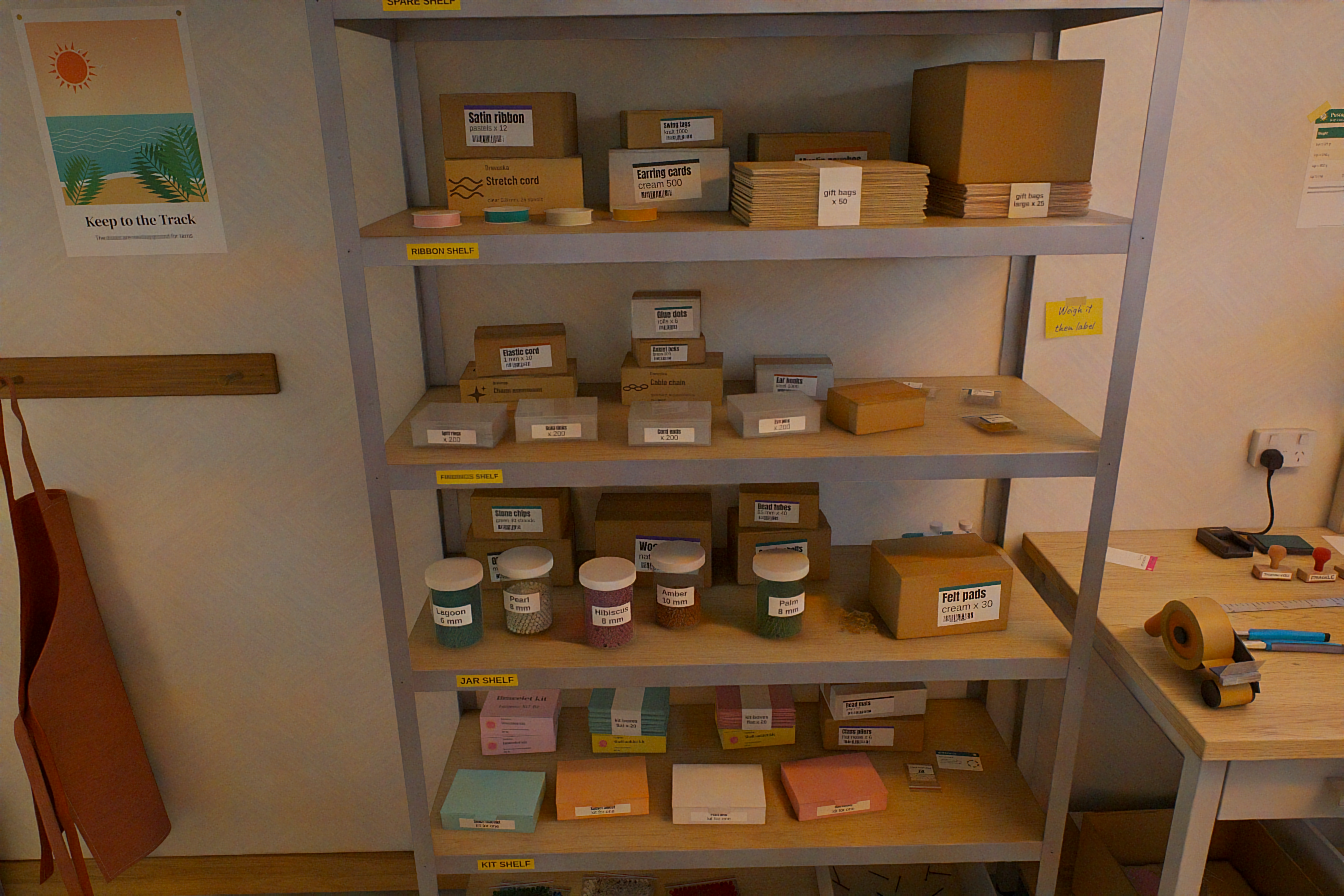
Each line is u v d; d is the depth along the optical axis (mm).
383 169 1732
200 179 1732
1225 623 1418
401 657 1554
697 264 1798
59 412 1875
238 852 2236
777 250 1348
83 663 1929
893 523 1981
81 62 1664
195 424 1887
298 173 1732
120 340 1829
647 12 1243
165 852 2233
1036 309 1836
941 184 1521
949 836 1717
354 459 1917
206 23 1648
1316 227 1792
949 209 1495
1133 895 1775
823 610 1731
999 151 1402
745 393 1777
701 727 2030
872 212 1380
